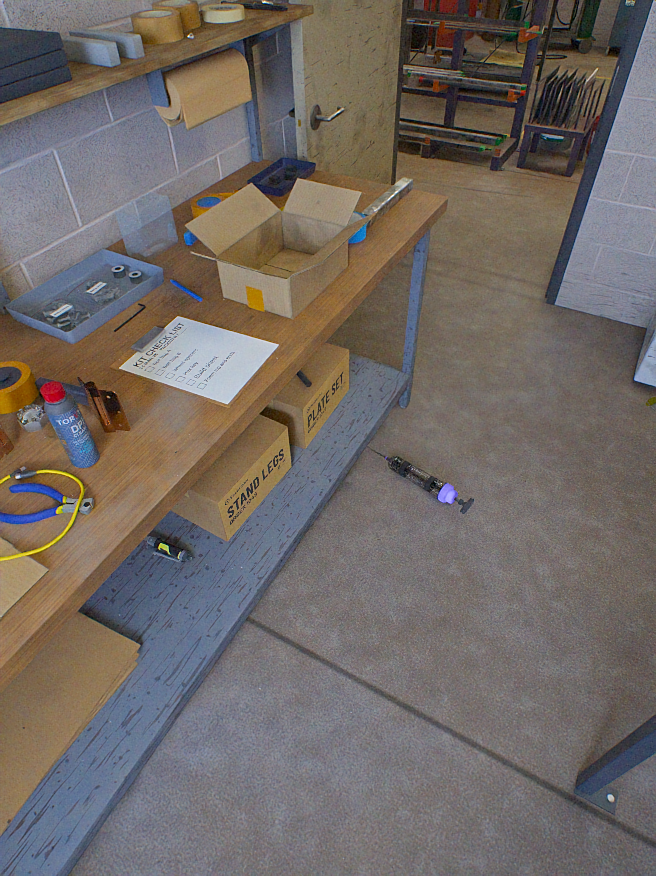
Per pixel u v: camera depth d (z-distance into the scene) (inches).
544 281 121.96
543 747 58.68
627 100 87.83
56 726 52.77
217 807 55.44
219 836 53.80
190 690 56.40
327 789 56.36
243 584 63.66
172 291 55.67
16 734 52.34
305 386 75.25
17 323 52.24
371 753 58.55
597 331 109.04
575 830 53.68
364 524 78.55
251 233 54.86
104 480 38.87
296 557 75.03
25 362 48.16
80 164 56.43
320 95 77.01
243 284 51.89
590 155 96.47
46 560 34.50
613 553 74.68
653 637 66.66
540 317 112.60
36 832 47.72
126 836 53.92
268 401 46.39
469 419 92.72
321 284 54.45
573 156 156.45
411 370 88.60
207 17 57.58
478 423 92.04
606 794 55.48
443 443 89.05
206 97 57.27
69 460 40.21
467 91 219.24
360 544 76.28
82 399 42.92
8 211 51.66
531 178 160.26
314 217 56.67
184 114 55.48
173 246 62.11
